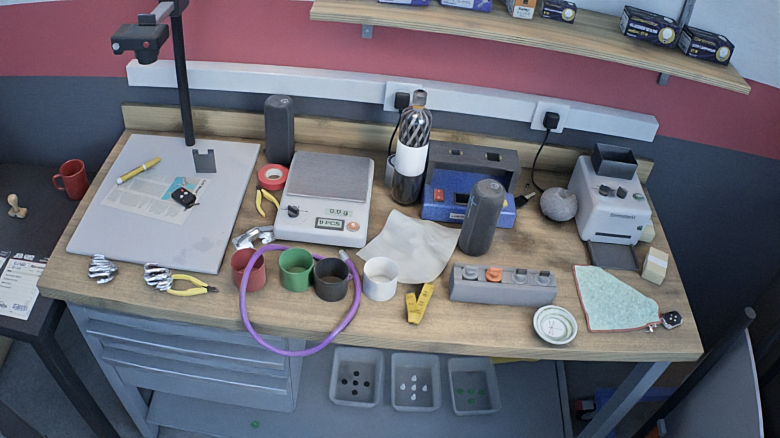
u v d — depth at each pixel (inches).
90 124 59.05
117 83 55.23
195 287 43.97
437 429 66.99
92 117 58.36
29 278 48.80
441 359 74.77
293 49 52.41
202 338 47.77
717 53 42.72
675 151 57.81
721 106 53.14
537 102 52.88
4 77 54.26
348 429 65.91
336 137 58.34
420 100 45.93
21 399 67.05
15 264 49.74
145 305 42.04
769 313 71.60
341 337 42.93
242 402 55.83
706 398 48.12
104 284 42.85
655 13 43.68
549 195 52.82
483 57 52.07
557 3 42.74
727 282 72.82
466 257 49.43
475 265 45.85
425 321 44.03
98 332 46.74
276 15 49.94
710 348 84.89
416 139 47.73
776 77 49.65
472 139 57.66
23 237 52.58
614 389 72.59
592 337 44.09
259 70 52.58
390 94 53.04
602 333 44.46
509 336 43.62
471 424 67.83
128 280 43.53
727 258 69.30
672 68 40.91
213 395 55.35
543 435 67.14
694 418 49.16
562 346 43.25
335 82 52.81
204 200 50.61
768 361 52.21
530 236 52.12
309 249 48.32
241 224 49.62
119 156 53.99
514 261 49.61
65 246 45.17
